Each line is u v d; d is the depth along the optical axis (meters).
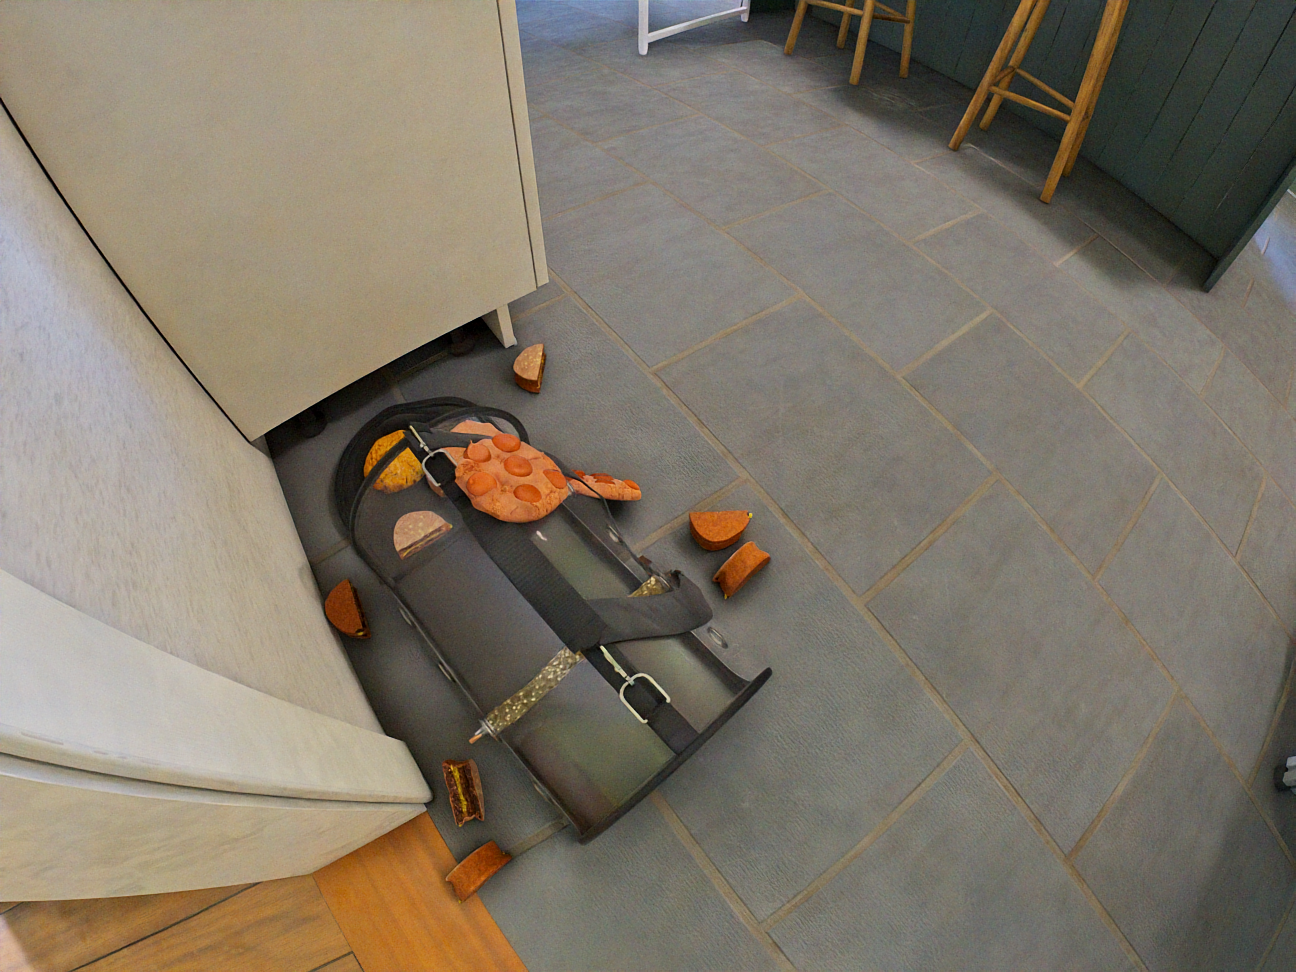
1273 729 0.470
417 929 0.447
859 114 1.224
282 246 0.490
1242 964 0.325
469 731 0.550
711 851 0.488
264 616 0.419
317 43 0.364
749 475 0.694
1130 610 0.582
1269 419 0.747
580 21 1.609
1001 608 0.597
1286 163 0.724
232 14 0.303
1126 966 0.368
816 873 0.471
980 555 0.632
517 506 0.432
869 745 0.532
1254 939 0.337
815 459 0.704
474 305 0.706
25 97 0.239
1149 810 0.455
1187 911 0.382
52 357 0.248
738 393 0.757
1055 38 1.083
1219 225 0.973
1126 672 0.543
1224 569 0.599
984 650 0.574
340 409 0.758
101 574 0.223
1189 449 0.709
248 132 0.386
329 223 0.504
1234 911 0.365
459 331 0.776
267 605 0.439
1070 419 0.737
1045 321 0.845
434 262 0.620
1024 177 1.117
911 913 0.441
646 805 0.513
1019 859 0.454
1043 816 0.473
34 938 0.376
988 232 0.974
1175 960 0.355
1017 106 1.322
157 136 0.336
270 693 0.350
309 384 0.636
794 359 0.787
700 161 1.064
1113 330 0.845
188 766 0.194
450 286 0.660
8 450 0.182
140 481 0.312
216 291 0.476
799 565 0.635
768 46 1.478
